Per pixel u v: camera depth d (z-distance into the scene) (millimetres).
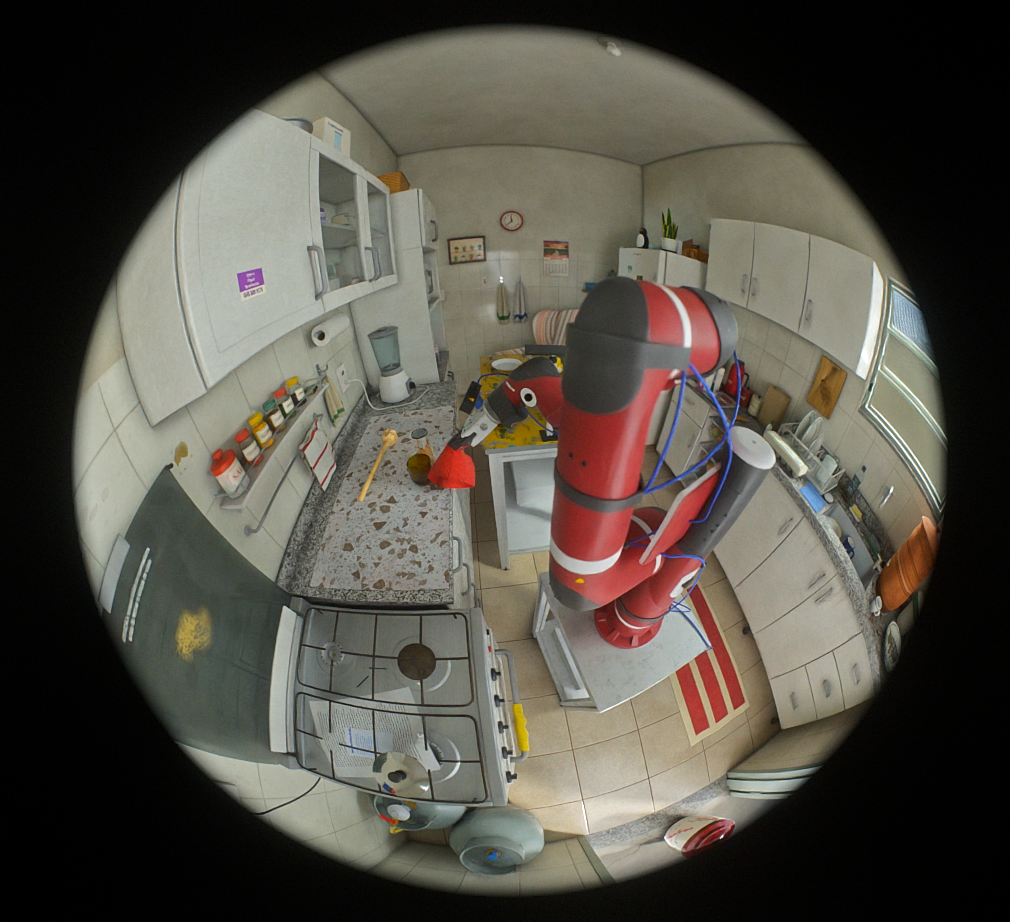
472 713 411
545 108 724
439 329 1824
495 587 1486
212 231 105
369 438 1114
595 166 1566
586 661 577
